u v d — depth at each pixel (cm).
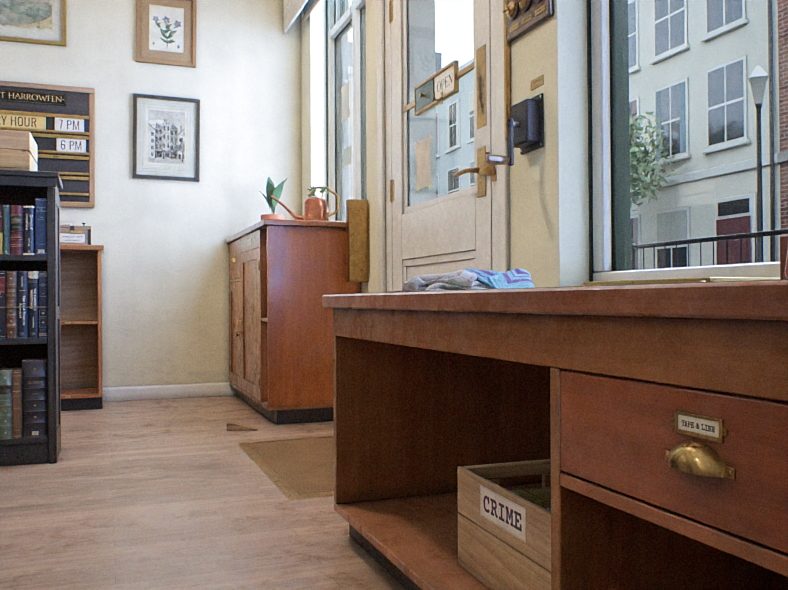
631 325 83.1
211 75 481.4
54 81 448.7
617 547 99.6
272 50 495.4
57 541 190.0
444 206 291.6
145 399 464.4
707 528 72.7
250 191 489.8
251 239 408.4
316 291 376.2
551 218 220.7
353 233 372.0
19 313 280.0
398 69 336.6
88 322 420.4
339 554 179.7
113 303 459.9
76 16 453.2
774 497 65.2
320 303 376.9
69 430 354.7
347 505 189.5
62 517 211.2
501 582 129.3
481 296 111.0
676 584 103.1
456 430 202.5
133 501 228.1
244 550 182.9
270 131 494.6
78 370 449.8
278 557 177.8
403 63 334.3
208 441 325.6
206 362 479.3
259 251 387.2
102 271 457.7
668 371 77.6
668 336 77.6
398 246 337.5
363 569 169.5
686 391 75.2
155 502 226.9
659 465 78.9
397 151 338.2
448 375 201.8
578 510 97.5
